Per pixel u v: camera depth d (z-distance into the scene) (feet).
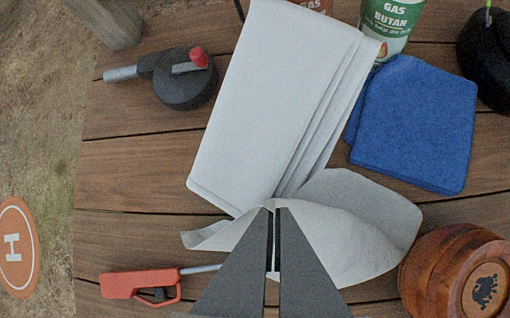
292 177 0.971
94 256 1.236
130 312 1.123
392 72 1.068
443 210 0.965
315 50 0.775
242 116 0.910
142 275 1.094
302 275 0.258
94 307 1.163
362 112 1.118
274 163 0.890
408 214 0.957
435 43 1.152
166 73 1.243
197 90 1.196
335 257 0.680
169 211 1.213
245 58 0.848
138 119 1.375
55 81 5.563
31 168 5.069
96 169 1.358
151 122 1.352
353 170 1.093
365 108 1.113
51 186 4.790
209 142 0.963
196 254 1.139
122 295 1.087
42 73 5.817
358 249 0.743
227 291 0.241
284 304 0.223
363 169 1.085
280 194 0.993
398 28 0.829
